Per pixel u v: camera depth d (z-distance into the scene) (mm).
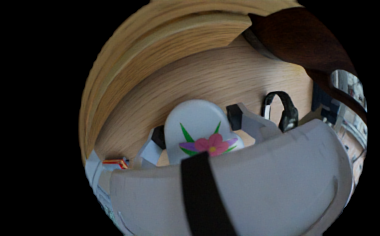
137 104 68
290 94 130
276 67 98
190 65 72
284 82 114
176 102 85
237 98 105
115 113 56
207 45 50
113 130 61
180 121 54
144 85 63
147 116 79
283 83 114
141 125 80
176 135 57
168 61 50
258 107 120
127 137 76
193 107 54
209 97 94
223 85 93
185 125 56
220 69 83
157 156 66
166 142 57
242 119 67
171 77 71
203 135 63
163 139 69
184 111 53
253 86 103
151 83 66
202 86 86
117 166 61
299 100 147
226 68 84
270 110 125
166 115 87
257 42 61
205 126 61
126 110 63
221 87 93
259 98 114
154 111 80
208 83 87
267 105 118
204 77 83
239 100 107
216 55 74
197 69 76
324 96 128
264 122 54
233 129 75
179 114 53
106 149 58
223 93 97
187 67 72
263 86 107
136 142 84
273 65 96
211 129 63
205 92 90
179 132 57
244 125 70
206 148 68
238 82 96
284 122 79
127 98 59
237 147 81
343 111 142
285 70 104
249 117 60
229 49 74
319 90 139
